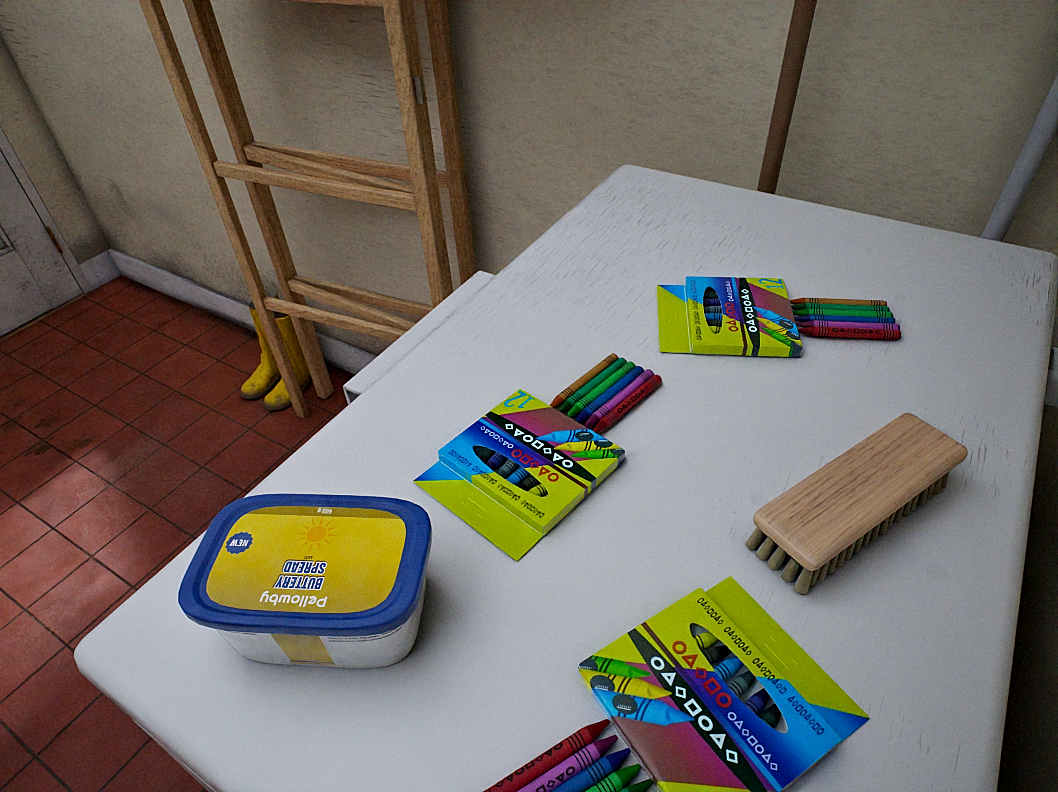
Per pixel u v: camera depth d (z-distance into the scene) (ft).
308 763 1.219
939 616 1.365
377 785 1.188
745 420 1.788
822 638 1.343
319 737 1.251
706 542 1.519
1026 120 2.564
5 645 4.495
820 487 1.458
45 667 4.368
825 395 1.842
